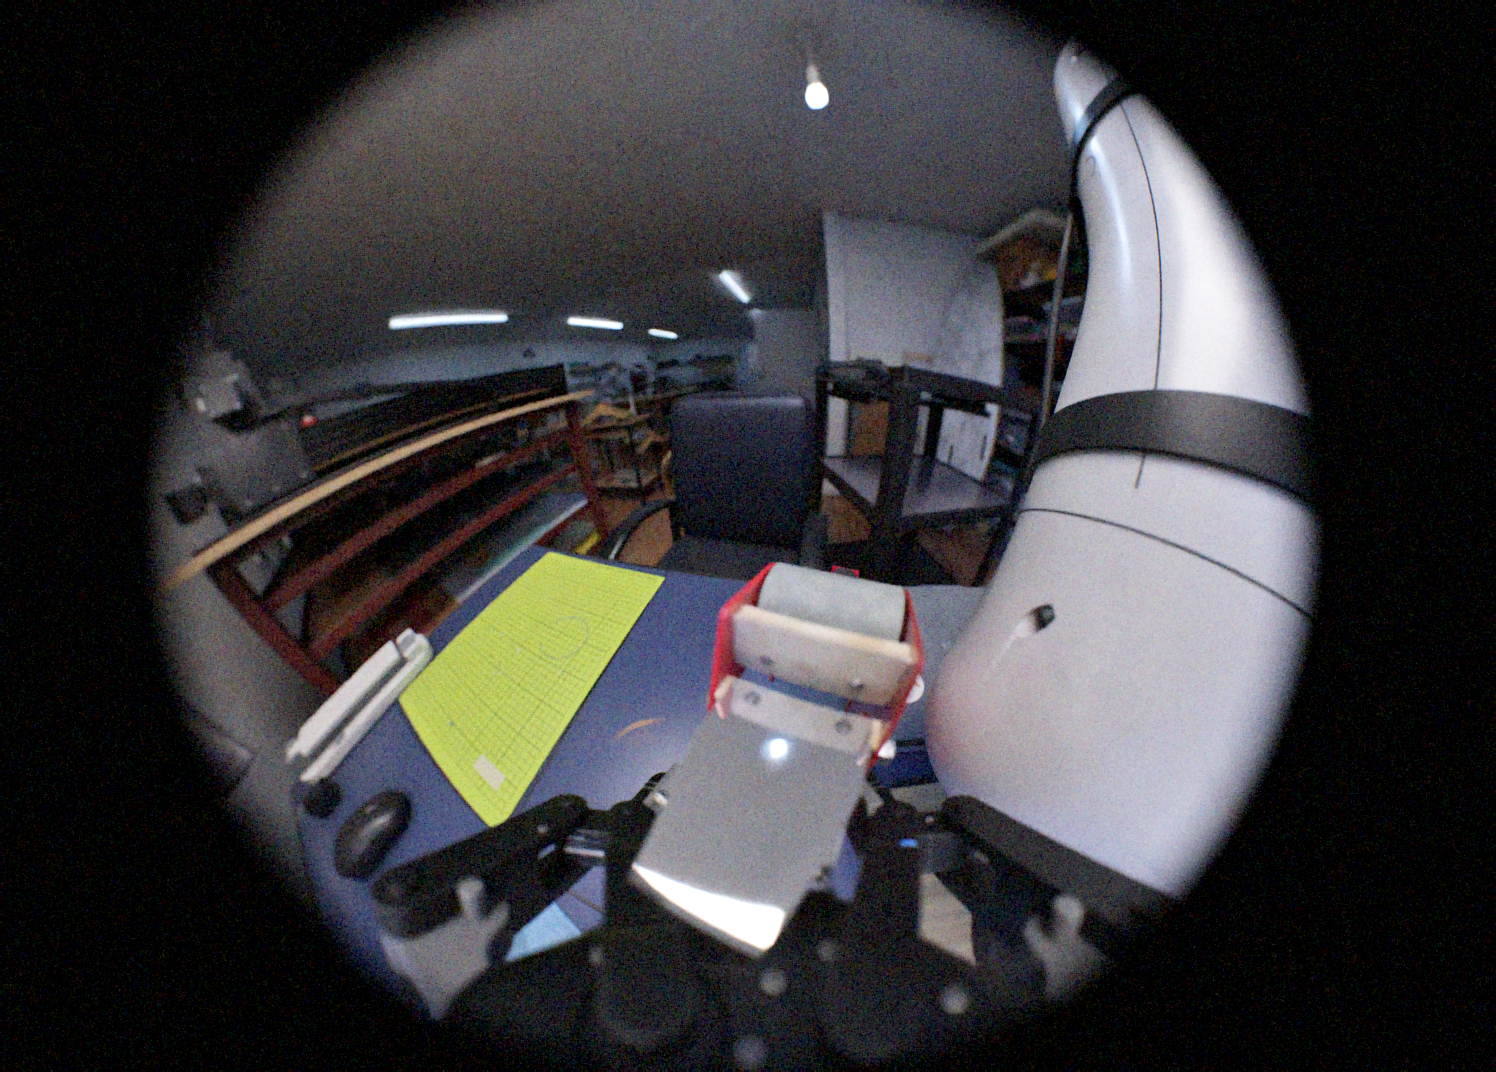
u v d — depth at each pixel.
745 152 0.684
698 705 0.254
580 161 0.569
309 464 0.156
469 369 2.669
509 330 2.802
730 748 0.053
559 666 0.286
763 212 1.288
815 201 1.100
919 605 0.315
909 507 0.717
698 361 7.786
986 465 1.310
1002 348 1.044
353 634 0.372
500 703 0.225
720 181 0.926
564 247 1.341
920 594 0.332
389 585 0.340
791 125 0.487
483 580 0.664
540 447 0.808
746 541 0.913
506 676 0.260
